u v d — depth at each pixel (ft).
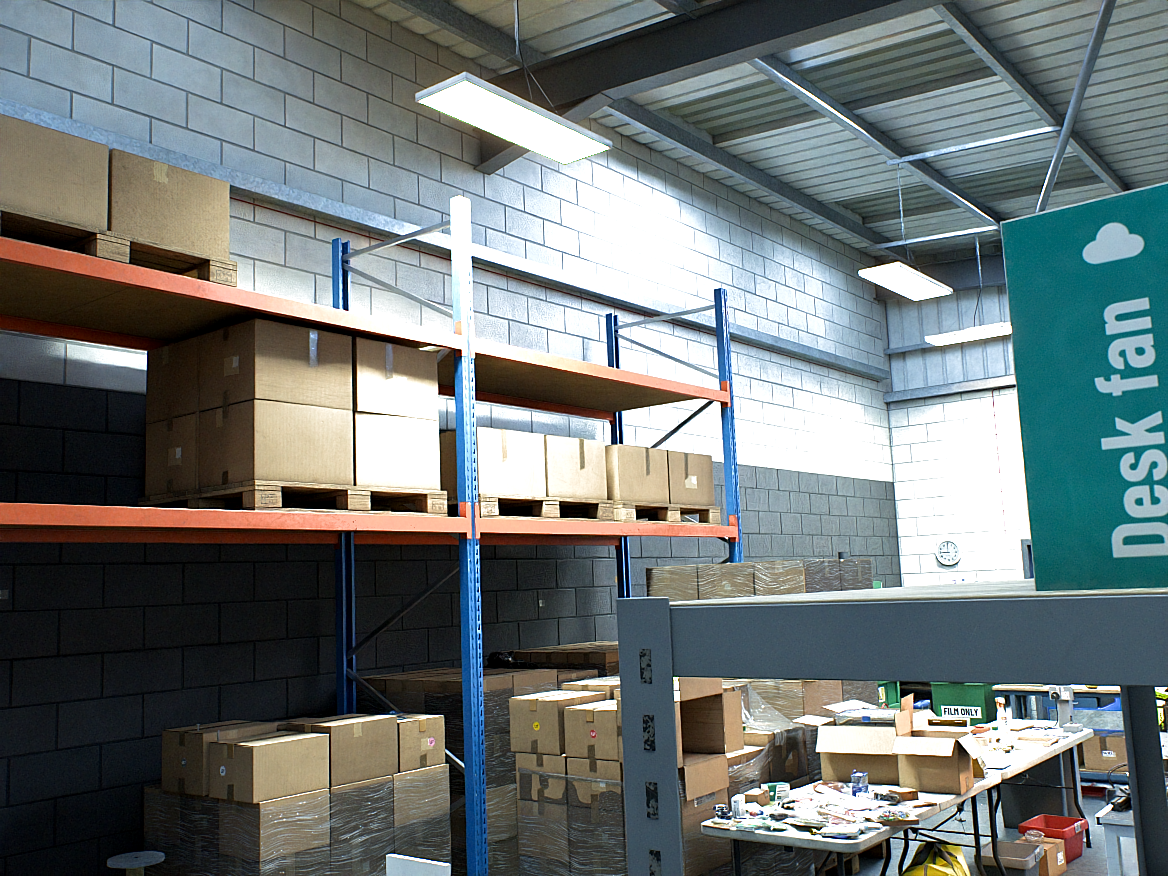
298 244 22.623
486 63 27.688
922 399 44.474
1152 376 1.803
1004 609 1.736
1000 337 43.385
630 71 24.623
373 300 24.045
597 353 30.205
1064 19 25.060
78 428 18.553
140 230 15.534
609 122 31.505
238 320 18.008
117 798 18.338
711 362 34.852
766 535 36.303
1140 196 1.836
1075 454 1.871
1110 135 32.062
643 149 33.202
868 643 1.871
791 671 1.955
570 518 22.054
